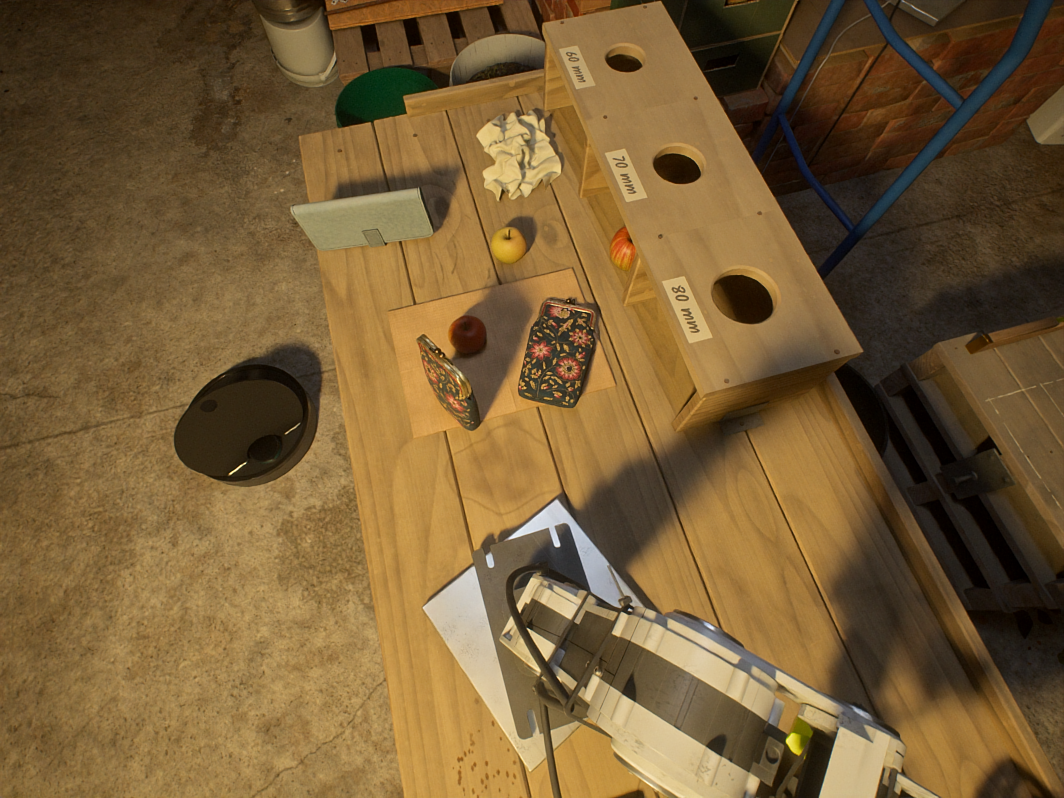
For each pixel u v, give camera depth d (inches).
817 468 29.09
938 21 56.01
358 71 70.64
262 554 57.68
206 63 86.52
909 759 24.06
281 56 81.72
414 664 25.48
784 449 29.50
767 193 28.70
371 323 32.49
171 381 65.37
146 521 59.01
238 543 58.11
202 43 88.31
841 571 27.08
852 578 26.96
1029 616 55.32
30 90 84.14
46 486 60.49
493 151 36.22
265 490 60.30
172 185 76.98
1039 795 23.09
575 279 33.46
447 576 26.98
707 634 11.37
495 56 70.24
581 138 38.19
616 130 30.43
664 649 10.89
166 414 63.75
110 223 74.41
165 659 53.86
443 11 74.53
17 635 54.72
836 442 29.65
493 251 33.29
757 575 26.99
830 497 28.50
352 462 29.24
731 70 56.00
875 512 28.20
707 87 31.72
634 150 29.86
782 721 24.59
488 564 26.60
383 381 31.04
